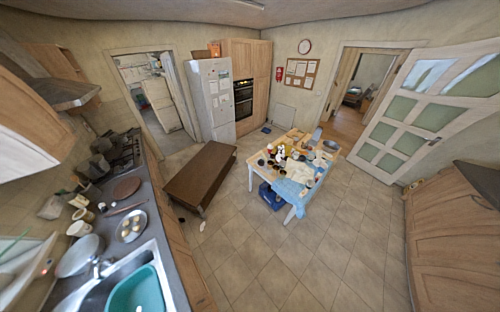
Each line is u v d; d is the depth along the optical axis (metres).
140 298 0.576
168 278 0.559
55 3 0.831
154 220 0.808
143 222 0.793
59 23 1.024
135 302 0.563
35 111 0.545
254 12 1.548
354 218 1.483
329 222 1.483
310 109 2.604
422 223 1.087
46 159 0.515
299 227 1.471
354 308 0.866
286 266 1.164
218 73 1.856
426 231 1.006
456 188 0.996
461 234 0.822
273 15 1.674
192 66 1.780
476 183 0.883
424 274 0.860
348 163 2.298
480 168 1.001
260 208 1.705
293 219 1.557
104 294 0.555
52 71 0.990
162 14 1.352
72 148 1.053
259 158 1.513
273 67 2.860
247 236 1.426
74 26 1.085
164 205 1.247
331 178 2.044
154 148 2.342
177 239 1.026
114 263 0.593
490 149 1.099
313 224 1.484
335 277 1.042
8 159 0.445
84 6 0.891
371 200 1.653
